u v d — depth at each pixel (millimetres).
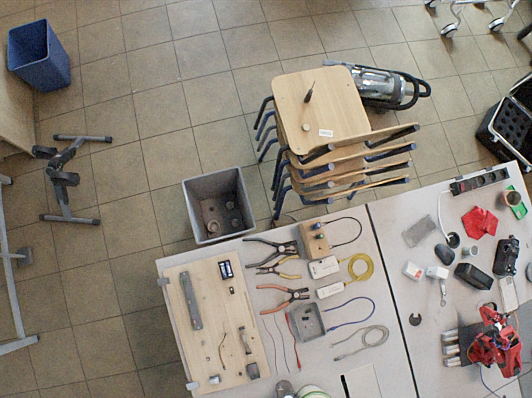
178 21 2147
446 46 2312
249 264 1168
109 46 2074
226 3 2204
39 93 1976
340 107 1443
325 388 1129
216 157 2003
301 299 1165
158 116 2016
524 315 1238
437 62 2274
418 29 2314
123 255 1858
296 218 1981
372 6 2311
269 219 1966
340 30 2241
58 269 1805
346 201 2025
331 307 1182
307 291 1185
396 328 1188
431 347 1185
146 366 1759
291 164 1495
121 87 2030
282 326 1156
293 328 1158
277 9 2228
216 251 1182
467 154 2163
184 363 1104
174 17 2151
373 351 1166
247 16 2197
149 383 1743
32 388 1663
